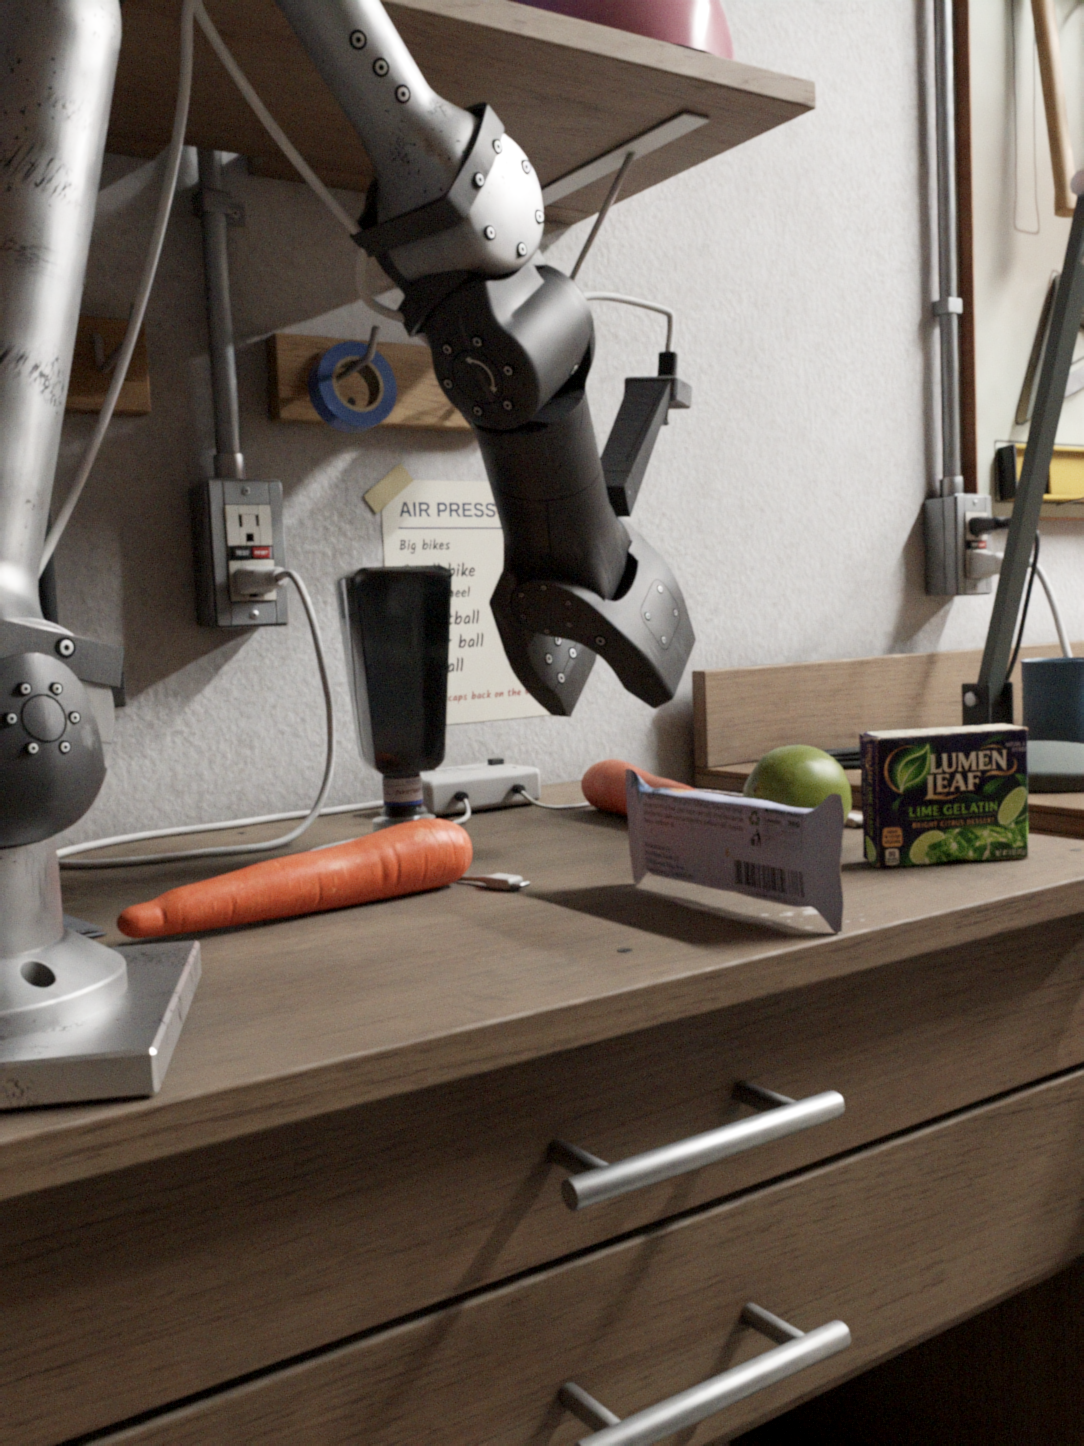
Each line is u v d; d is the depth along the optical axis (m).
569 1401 0.529
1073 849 0.741
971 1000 0.672
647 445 0.800
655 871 0.675
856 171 1.320
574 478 0.721
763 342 1.261
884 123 1.340
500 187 0.630
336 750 1.031
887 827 0.709
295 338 0.977
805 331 1.291
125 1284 0.435
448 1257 0.504
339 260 1.014
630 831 0.703
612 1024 0.505
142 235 0.930
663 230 1.188
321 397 0.929
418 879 0.687
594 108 0.873
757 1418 0.625
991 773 0.712
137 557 0.938
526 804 1.008
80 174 0.472
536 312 0.666
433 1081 0.462
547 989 0.511
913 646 1.398
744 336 1.247
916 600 1.398
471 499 1.088
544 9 0.834
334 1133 0.475
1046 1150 0.713
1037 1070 0.705
